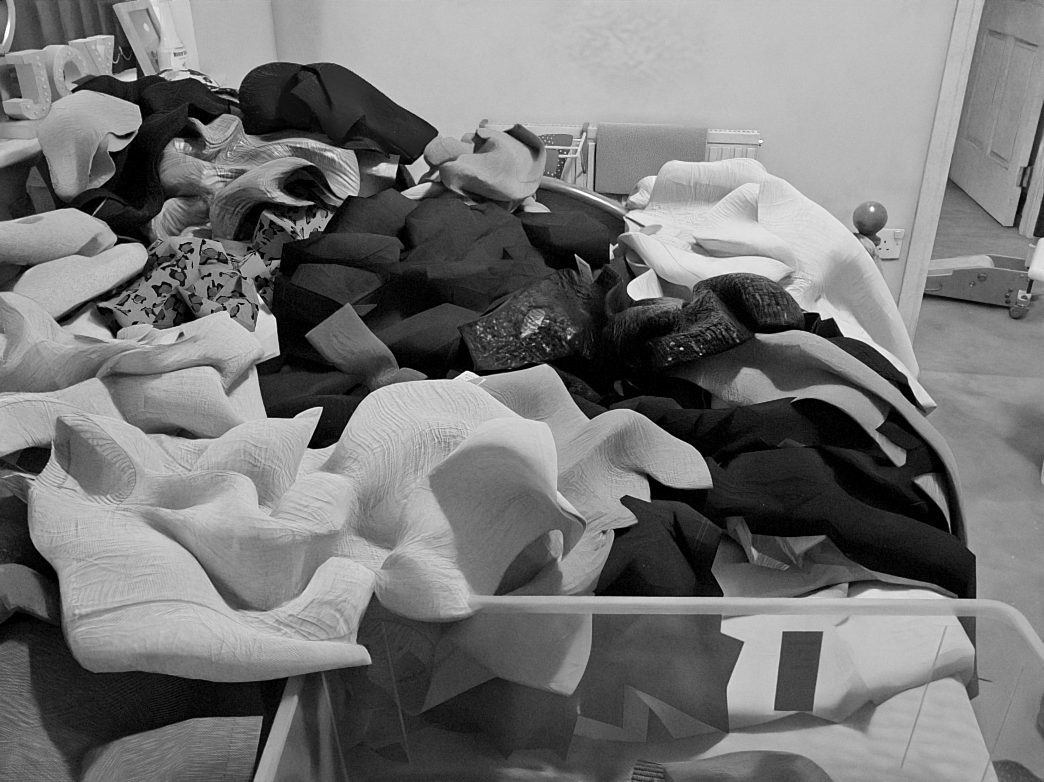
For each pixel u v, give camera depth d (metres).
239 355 0.987
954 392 2.818
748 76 2.522
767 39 2.473
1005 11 4.390
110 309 1.095
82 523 0.739
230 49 2.410
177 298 1.113
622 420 1.042
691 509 1.005
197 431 0.951
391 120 1.636
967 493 2.329
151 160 1.393
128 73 2.291
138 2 2.128
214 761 0.650
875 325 1.732
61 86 1.711
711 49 2.505
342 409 1.088
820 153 2.583
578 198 1.886
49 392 0.877
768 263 1.613
